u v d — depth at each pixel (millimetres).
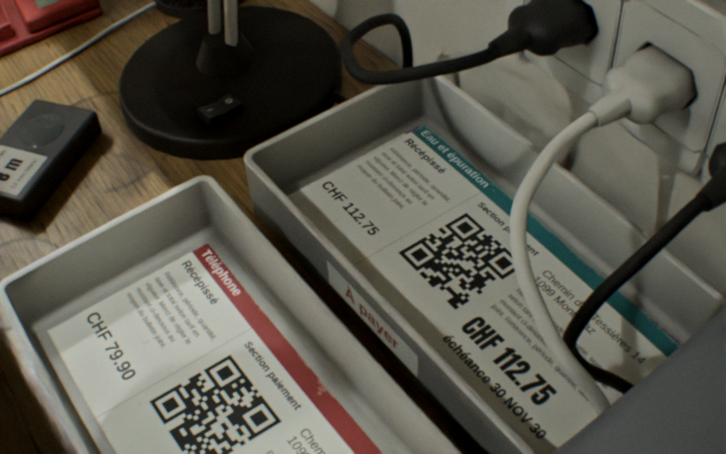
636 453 167
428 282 426
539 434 364
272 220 454
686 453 166
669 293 399
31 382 404
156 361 405
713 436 168
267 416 382
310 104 517
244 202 484
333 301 433
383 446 371
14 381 405
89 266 425
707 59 332
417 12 518
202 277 440
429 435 336
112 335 417
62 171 498
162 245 450
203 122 509
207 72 533
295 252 446
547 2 383
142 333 417
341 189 474
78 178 505
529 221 451
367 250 443
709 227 389
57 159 491
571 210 438
